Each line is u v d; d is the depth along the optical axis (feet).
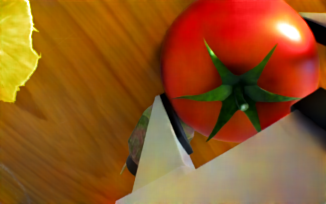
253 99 0.347
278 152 0.170
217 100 0.353
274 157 0.169
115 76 0.520
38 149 0.631
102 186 0.662
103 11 0.464
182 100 0.369
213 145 0.568
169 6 0.448
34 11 0.476
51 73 0.532
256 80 0.331
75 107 0.563
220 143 0.563
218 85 0.346
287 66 0.319
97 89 0.537
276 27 0.309
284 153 0.167
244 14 0.313
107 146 0.601
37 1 0.467
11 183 0.706
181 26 0.347
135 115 0.555
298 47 0.316
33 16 0.481
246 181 0.167
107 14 0.466
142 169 0.298
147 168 0.295
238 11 0.316
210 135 0.368
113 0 0.453
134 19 0.465
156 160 0.298
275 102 0.336
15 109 0.585
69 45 0.500
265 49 0.311
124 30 0.476
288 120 0.185
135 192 0.264
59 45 0.502
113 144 0.596
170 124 0.342
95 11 0.466
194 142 0.569
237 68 0.327
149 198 0.195
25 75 0.526
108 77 0.522
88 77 0.527
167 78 0.370
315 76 0.335
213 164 0.190
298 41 0.316
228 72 0.329
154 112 0.381
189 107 0.368
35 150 0.634
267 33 0.308
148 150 0.320
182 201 0.179
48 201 0.719
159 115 0.368
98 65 0.513
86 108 0.561
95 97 0.546
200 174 0.189
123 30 0.476
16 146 0.637
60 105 0.565
